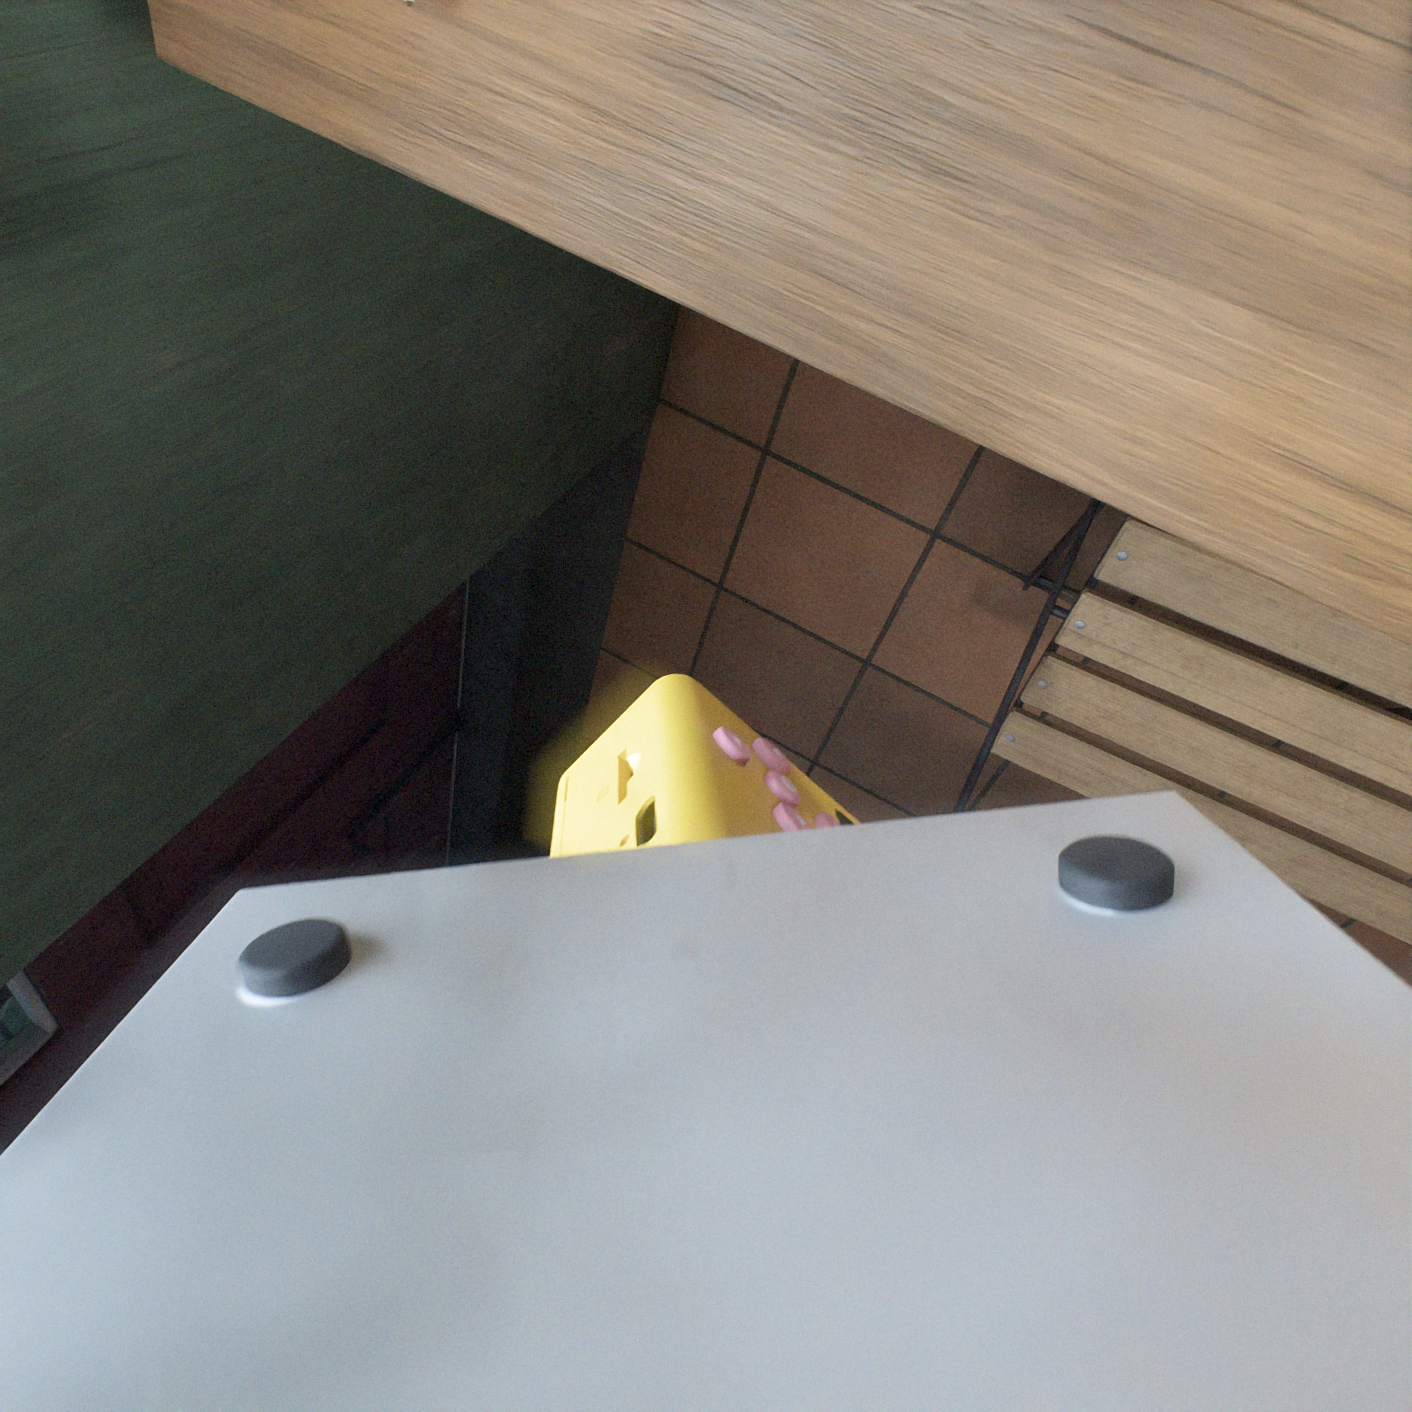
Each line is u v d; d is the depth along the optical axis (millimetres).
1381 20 213
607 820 105
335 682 846
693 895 59
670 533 1386
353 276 612
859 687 1405
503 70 308
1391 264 238
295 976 53
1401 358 249
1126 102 242
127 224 453
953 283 286
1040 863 58
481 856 2238
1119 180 252
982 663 1283
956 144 264
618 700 1669
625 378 1114
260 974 53
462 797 2111
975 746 1375
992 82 252
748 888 59
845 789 1551
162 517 564
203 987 55
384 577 834
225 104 469
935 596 1251
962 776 1421
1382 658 597
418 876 65
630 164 308
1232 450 280
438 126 329
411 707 1688
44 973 1115
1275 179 238
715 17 271
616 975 52
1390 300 242
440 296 707
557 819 119
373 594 831
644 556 1436
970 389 303
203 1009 53
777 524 1293
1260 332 259
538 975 52
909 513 1194
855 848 62
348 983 54
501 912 59
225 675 695
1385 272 239
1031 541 1145
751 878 60
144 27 416
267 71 346
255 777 1344
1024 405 299
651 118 296
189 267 497
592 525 1444
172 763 689
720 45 275
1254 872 54
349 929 60
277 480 642
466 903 61
